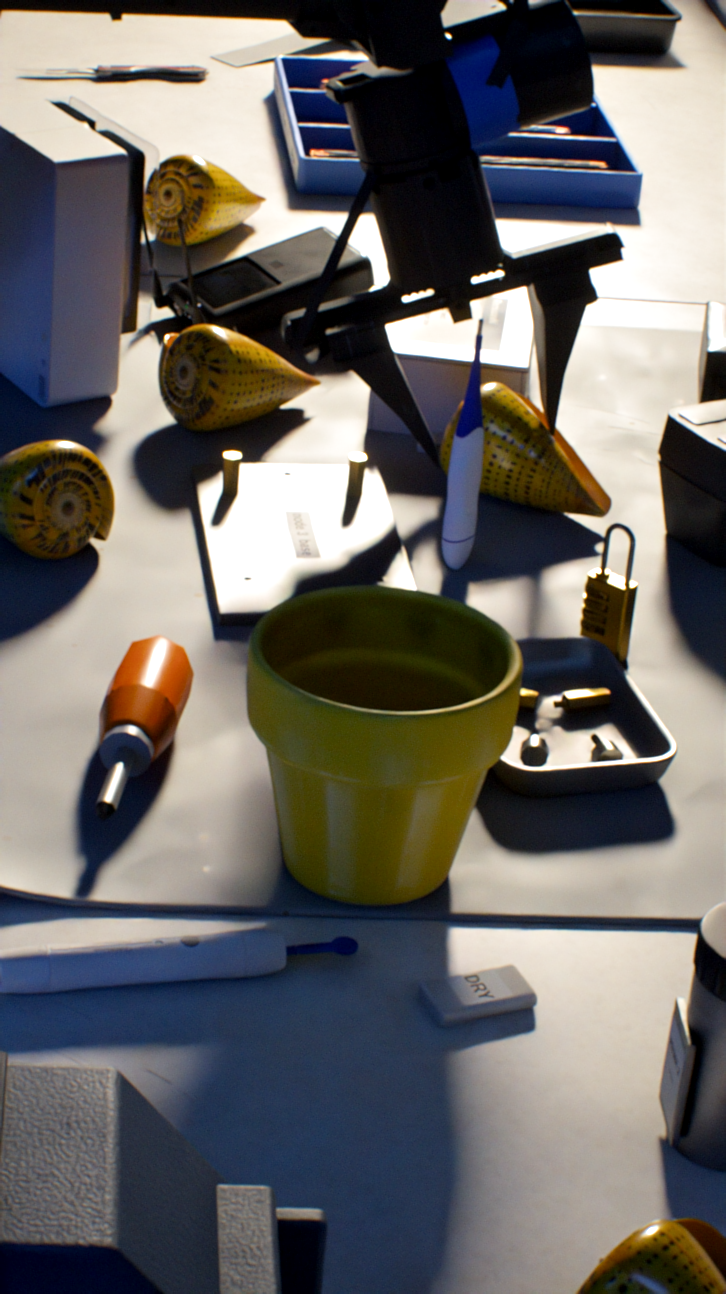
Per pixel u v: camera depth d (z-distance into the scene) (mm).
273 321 1526
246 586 1259
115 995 988
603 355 1561
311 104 1904
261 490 1351
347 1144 922
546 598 1287
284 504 1339
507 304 1492
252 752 1143
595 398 1504
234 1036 971
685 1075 909
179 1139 741
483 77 1265
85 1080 726
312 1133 926
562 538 1345
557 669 1215
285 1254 750
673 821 1119
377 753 992
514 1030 987
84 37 2066
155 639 1156
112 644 1216
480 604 1276
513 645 1039
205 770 1127
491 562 1316
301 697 994
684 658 1245
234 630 1236
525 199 1786
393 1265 868
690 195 1837
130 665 1138
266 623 1041
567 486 1347
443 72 1264
